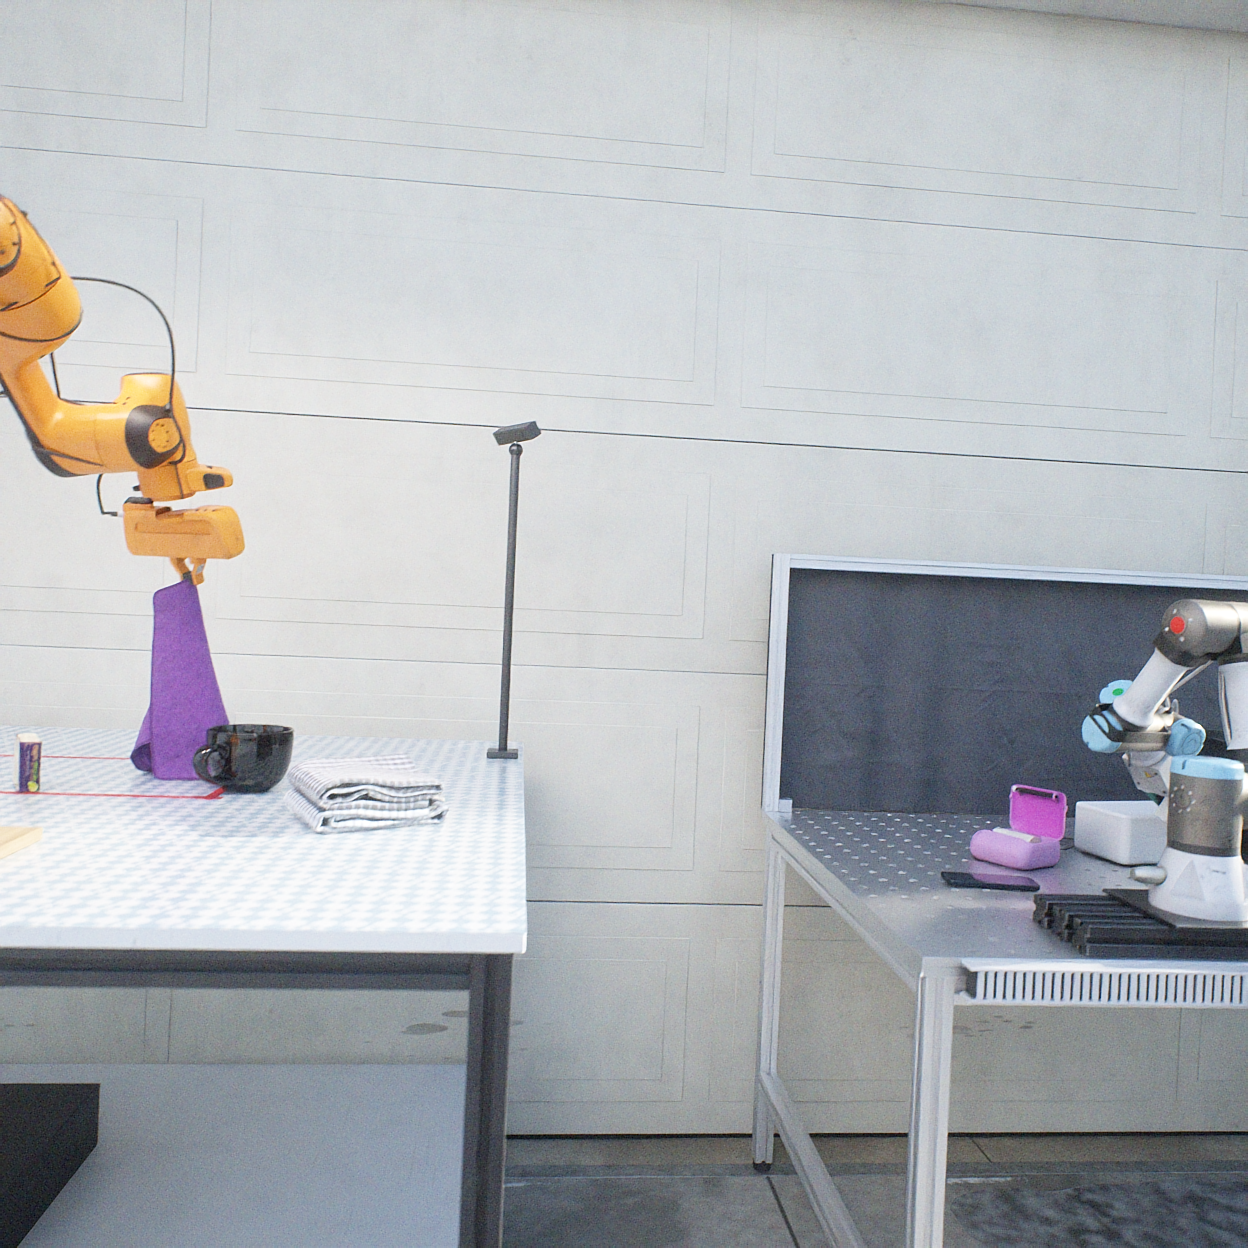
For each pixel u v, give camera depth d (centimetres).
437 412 229.3
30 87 220.0
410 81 227.5
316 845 123.4
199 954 92.4
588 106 231.3
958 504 240.9
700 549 235.3
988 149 240.3
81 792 148.4
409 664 229.9
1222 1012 248.8
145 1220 159.8
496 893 106.6
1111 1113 247.1
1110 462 244.5
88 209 221.7
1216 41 245.4
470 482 230.1
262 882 106.7
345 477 227.3
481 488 230.1
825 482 237.7
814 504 237.4
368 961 93.8
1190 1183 228.2
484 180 229.9
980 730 233.6
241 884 105.7
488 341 229.8
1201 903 139.6
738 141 235.1
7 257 111.3
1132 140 243.5
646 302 233.1
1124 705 158.8
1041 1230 207.9
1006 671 234.5
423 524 229.1
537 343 230.9
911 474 239.9
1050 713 234.8
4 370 133.6
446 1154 182.7
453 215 229.3
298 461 226.4
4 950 90.7
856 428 238.5
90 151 221.9
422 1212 165.1
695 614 235.5
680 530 234.6
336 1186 171.3
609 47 231.4
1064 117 241.8
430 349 228.6
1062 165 242.1
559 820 232.9
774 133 235.6
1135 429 244.7
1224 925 136.8
